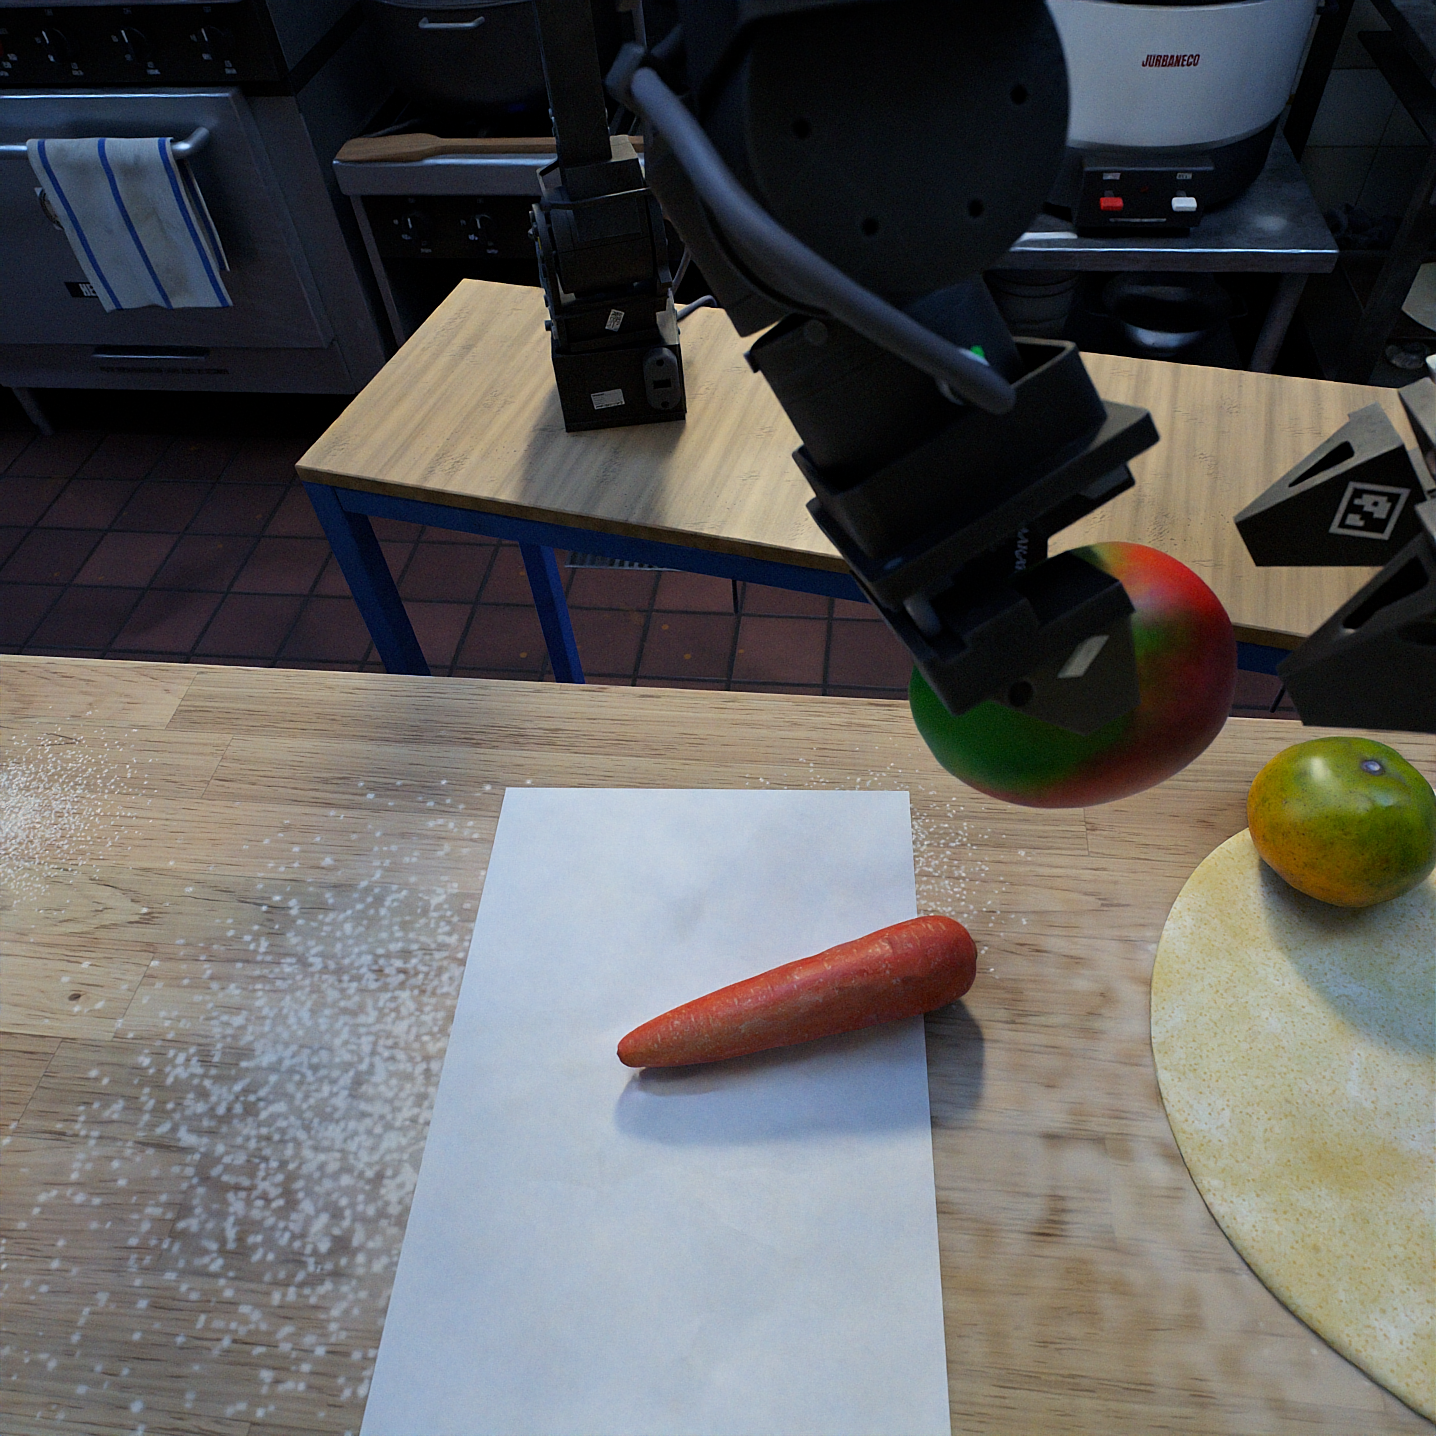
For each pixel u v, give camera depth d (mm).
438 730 602
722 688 1813
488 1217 435
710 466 825
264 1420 395
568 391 836
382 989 503
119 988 510
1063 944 501
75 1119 470
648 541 801
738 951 505
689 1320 408
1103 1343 398
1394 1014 469
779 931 511
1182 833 536
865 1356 398
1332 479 299
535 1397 394
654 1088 465
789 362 256
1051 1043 471
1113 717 274
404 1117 463
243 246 1890
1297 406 838
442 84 1761
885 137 181
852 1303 409
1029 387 238
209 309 1995
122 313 2022
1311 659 242
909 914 513
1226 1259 414
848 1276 415
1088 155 1727
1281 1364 391
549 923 519
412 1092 471
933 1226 425
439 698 617
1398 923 497
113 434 2372
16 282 1996
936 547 238
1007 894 519
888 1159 442
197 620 1981
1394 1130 438
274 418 2382
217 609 1999
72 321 2048
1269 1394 385
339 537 904
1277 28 1593
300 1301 420
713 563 797
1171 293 2183
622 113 1842
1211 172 1684
